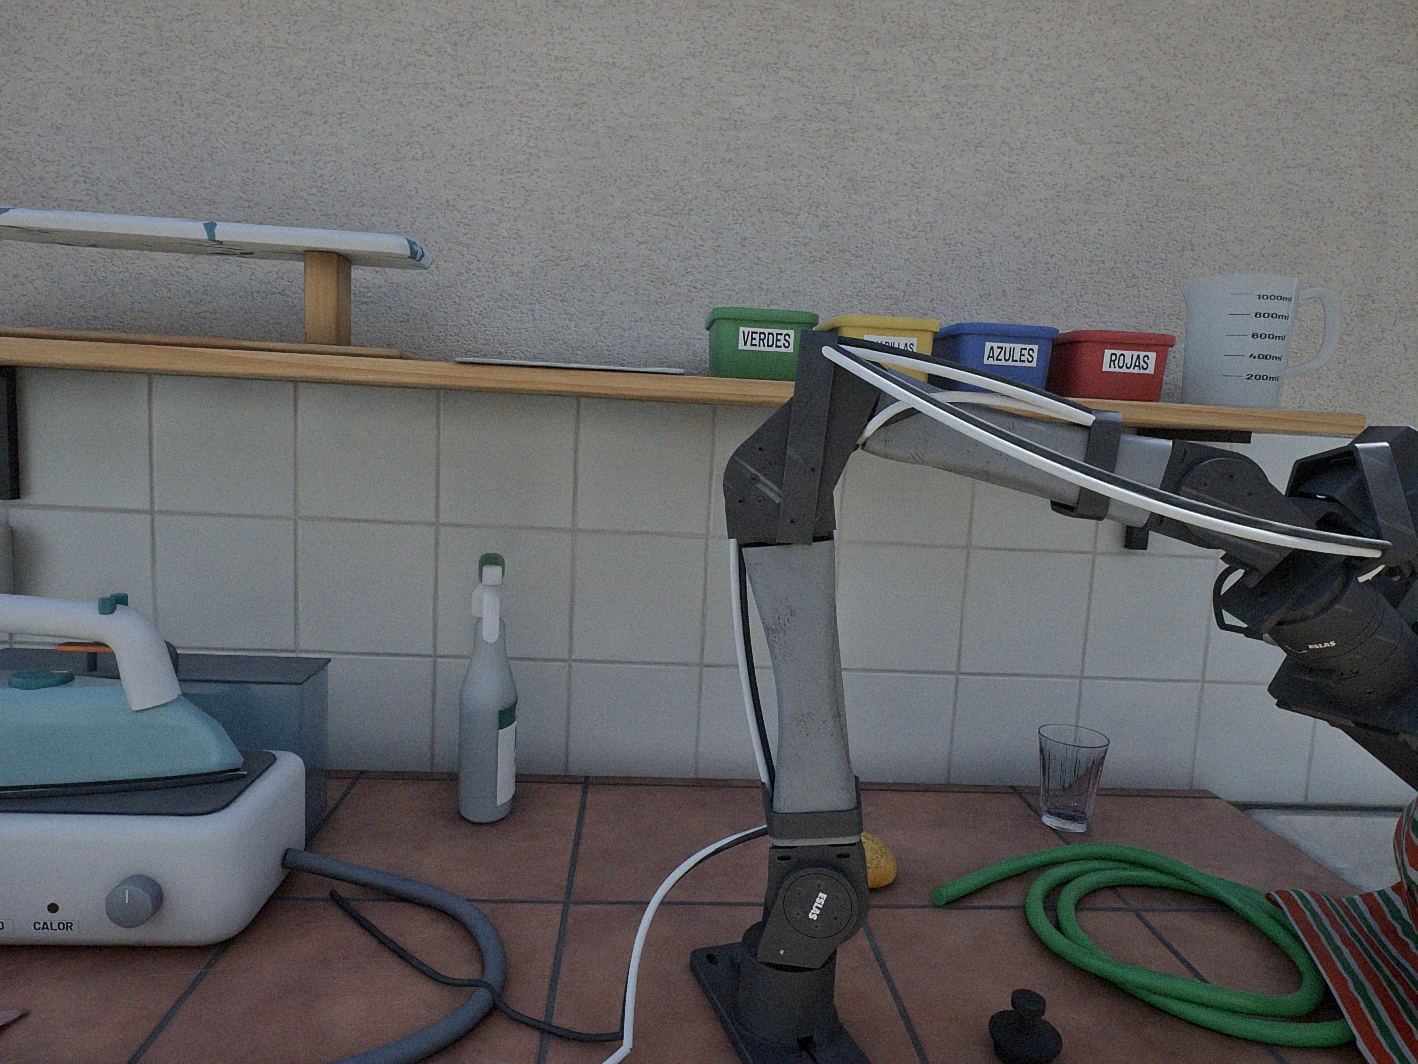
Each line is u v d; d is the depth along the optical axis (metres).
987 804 1.017
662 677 1.035
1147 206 1.017
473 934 0.700
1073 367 0.869
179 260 0.953
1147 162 1.011
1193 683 1.081
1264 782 1.103
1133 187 1.013
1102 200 1.013
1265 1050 0.626
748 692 0.623
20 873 0.645
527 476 0.997
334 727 1.016
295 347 0.824
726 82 0.970
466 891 0.776
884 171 0.992
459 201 0.965
